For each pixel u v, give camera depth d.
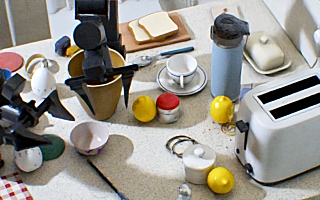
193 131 2.162
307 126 1.941
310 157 2.021
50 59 2.361
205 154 2.020
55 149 2.102
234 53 2.110
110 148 2.115
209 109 2.222
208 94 2.264
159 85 2.262
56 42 2.342
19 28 3.173
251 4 2.559
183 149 2.116
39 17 3.174
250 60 2.346
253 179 2.035
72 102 2.235
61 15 2.983
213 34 2.094
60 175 2.048
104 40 1.888
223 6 2.531
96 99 2.091
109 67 1.892
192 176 2.012
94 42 1.813
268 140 1.925
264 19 2.506
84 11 1.869
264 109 1.951
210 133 2.158
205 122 2.187
